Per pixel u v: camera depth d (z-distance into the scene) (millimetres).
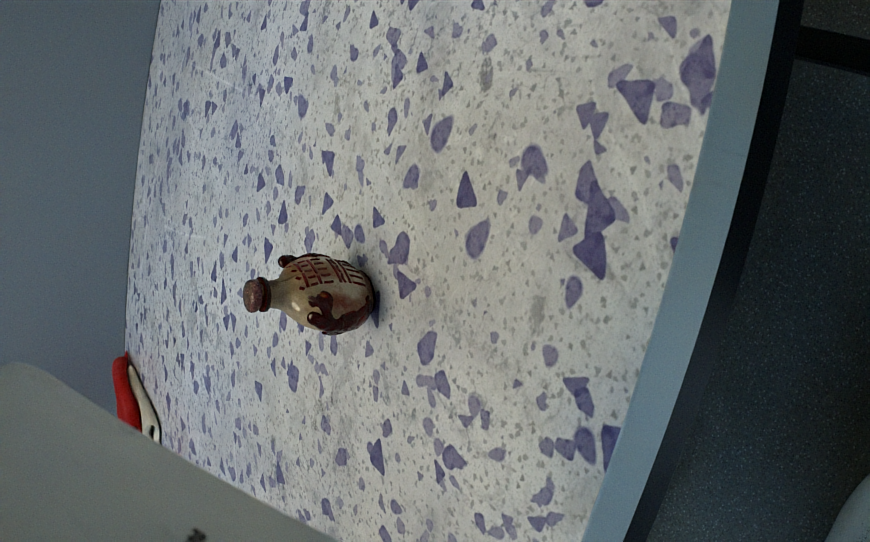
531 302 264
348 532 383
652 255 219
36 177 755
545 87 256
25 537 73
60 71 729
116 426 120
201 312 593
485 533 286
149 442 123
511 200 273
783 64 232
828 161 877
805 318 913
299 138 428
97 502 92
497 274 280
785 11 223
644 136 220
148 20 768
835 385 870
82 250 819
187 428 643
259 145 482
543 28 256
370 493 362
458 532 301
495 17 278
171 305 677
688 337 233
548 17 254
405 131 332
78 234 810
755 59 205
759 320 977
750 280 990
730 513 1004
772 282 959
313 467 417
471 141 292
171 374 685
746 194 243
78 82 747
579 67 242
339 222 385
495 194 280
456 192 301
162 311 709
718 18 194
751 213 249
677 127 209
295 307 331
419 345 324
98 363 878
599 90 235
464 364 297
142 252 789
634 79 222
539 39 258
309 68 418
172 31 707
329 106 396
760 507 960
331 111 394
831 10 850
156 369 740
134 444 118
